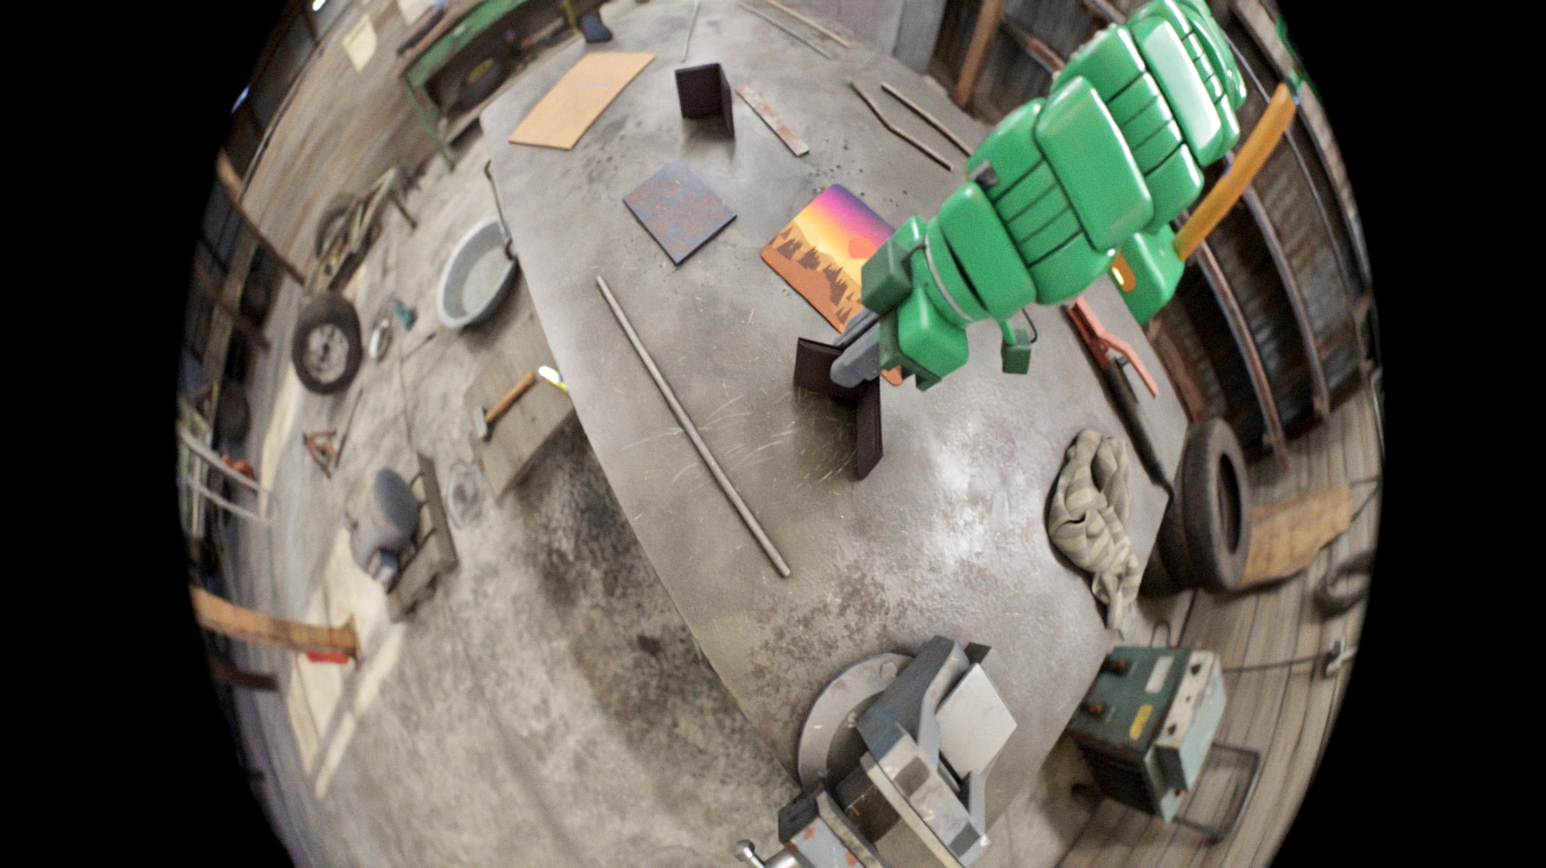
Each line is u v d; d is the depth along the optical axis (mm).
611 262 464
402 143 1460
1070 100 123
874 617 360
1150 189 117
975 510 388
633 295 450
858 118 552
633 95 573
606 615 1081
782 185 501
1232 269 827
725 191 496
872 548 378
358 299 1442
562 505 1166
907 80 600
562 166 522
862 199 498
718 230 472
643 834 885
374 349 1293
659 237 467
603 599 1094
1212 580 660
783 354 431
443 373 1289
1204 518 703
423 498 1021
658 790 936
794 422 410
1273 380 660
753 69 591
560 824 861
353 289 1473
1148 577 984
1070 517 359
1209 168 737
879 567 373
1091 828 758
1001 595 363
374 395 1258
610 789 923
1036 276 180
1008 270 187
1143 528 379
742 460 399
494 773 882
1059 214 152
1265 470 774
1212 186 768
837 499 390
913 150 535
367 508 761
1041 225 160
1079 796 816
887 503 390
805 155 520
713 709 1020
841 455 402
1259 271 649
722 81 476
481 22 1148
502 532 1131
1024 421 417
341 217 1167
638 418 408
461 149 1750
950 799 190
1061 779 906
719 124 540
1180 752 391
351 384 1274
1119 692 770
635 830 887
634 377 421
